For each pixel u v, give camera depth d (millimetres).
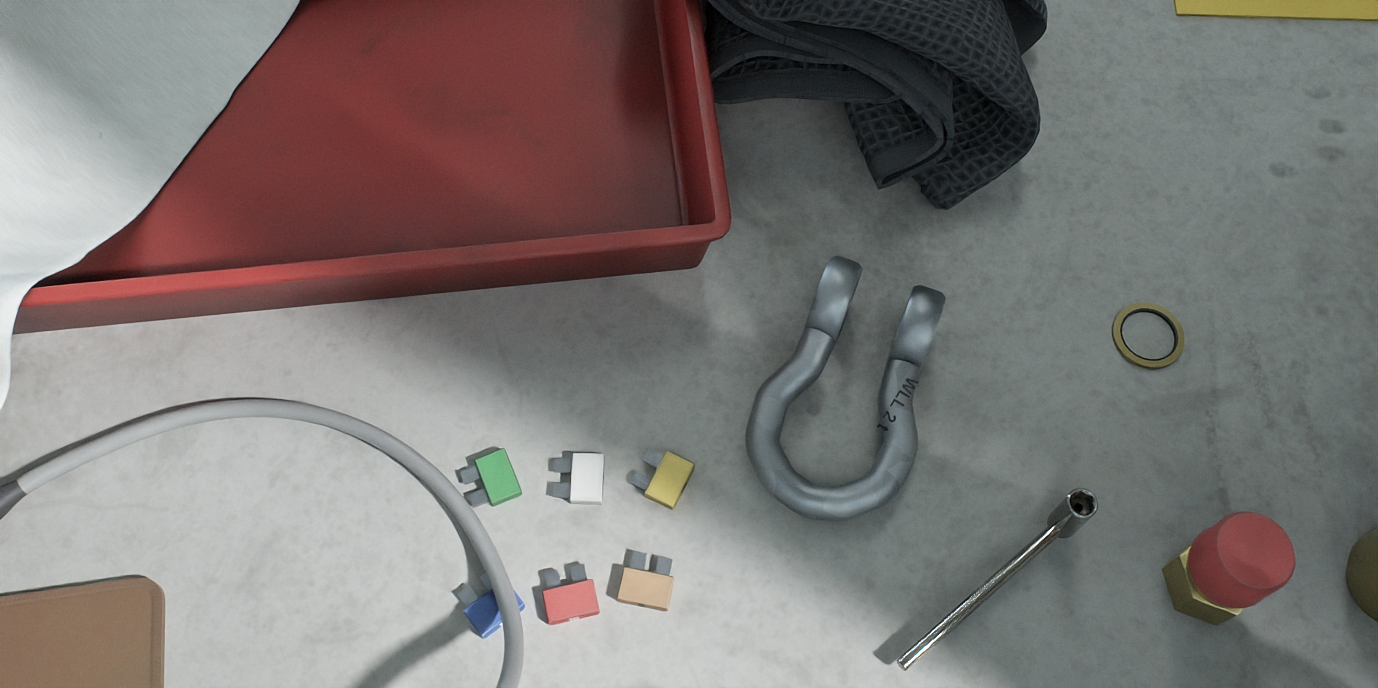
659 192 542
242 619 467
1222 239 541
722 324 520
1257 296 530
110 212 525
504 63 569
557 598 468
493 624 463
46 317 496
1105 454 500
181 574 474
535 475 492
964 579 478
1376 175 555
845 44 517
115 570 474
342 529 482
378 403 503
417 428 499
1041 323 523
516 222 535
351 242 530
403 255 480
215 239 529
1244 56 580
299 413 494
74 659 457
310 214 535
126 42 558
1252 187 552
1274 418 507
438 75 565
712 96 513
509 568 477
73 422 498
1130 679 464
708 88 514
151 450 494
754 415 489
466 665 462
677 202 540
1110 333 521
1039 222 543
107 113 546
